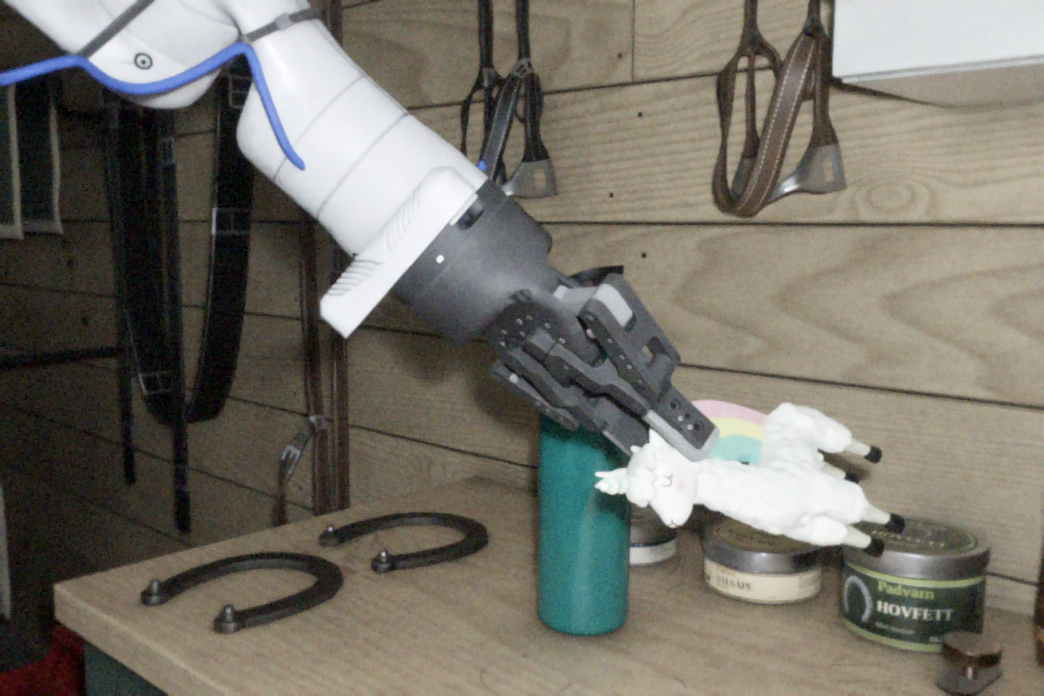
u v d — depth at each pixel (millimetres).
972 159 800
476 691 664
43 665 1532
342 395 1228
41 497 2223
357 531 988
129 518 1934
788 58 805
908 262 843
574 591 739
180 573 862
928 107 820
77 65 433
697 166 977
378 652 724
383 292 425
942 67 611
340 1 1175
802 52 803
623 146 1037
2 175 1712
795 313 919
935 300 830
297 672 691
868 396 877
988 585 820
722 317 972
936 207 823
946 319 825
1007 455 801
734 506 503
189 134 1651
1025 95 725
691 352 1001
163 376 1551
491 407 1206
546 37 1096
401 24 1258
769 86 917
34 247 2127
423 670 695
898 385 858
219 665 701
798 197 906
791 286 919
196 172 1637
